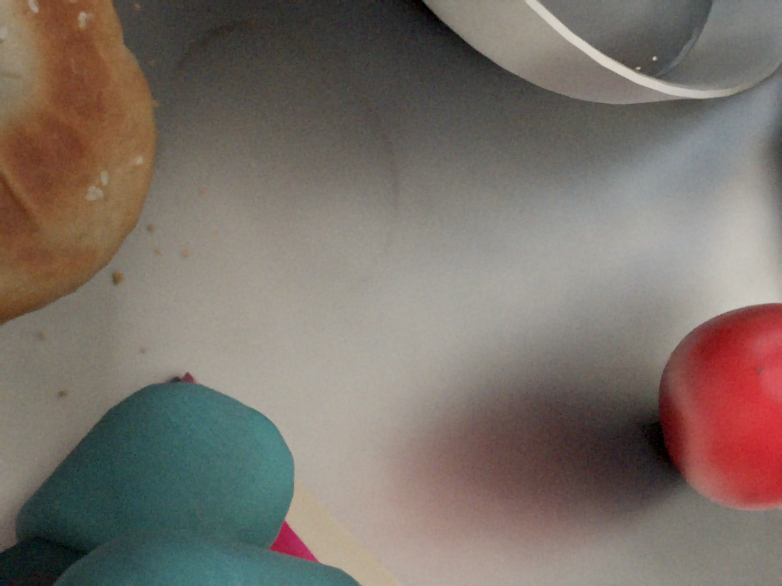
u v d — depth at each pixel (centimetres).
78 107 29.5
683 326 45.1
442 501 37.4
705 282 46.3
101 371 31.8
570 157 43.2
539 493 39.8
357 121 38.0
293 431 34.8
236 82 35.7
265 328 34.9
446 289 38.9
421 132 39.4
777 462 39.7
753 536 45.4
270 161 35.9
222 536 17.4
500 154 41.3
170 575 12.6
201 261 34.0
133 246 32.9
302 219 36.2
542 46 36.8
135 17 34.1
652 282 44.6
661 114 46.4
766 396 38.8
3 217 27.9
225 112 35.3
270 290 35.2
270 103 36.3
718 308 46.4
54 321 31.3
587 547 40.6
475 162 40.6
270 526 18.1
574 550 40.2
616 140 44.7
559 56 37.0
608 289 43.2
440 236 39.2
